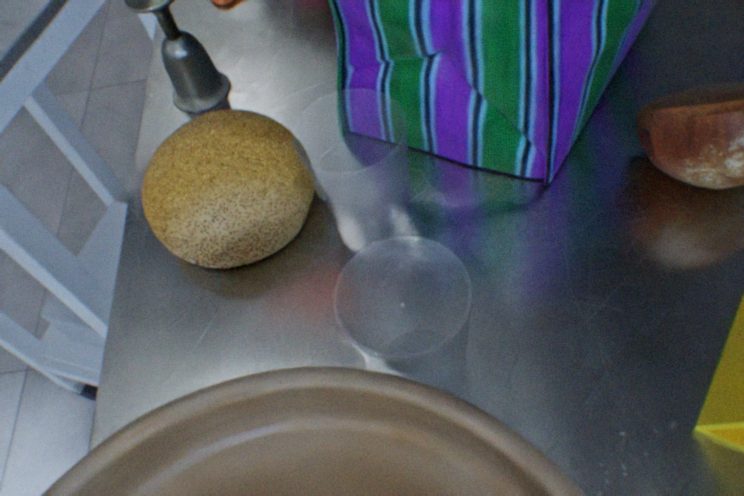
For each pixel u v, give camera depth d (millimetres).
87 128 1907
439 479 308
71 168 1827
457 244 472
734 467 365
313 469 329
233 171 454
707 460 370
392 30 431
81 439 1383
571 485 254
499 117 465
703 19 556
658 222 457
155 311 480
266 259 490
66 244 1681
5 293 1625
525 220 474
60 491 284
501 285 449
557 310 433
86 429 1394
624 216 463
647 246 448
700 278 429
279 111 573
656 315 420
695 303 421
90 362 1225
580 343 418
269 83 595
